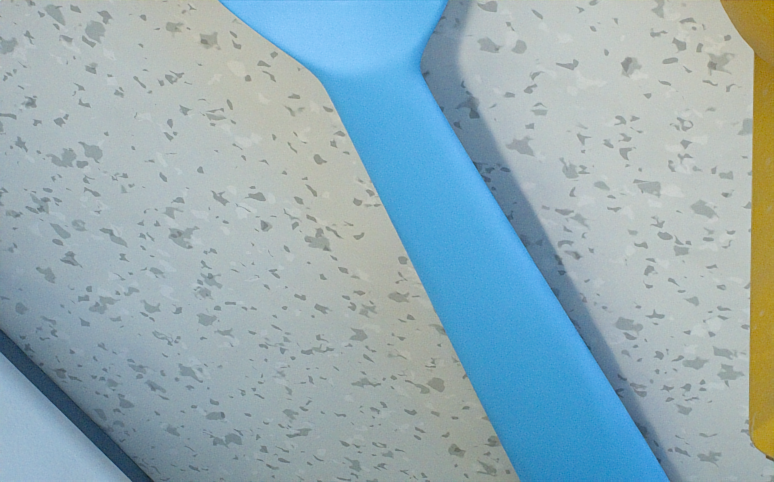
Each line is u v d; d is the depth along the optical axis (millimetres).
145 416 308
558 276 253
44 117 256
